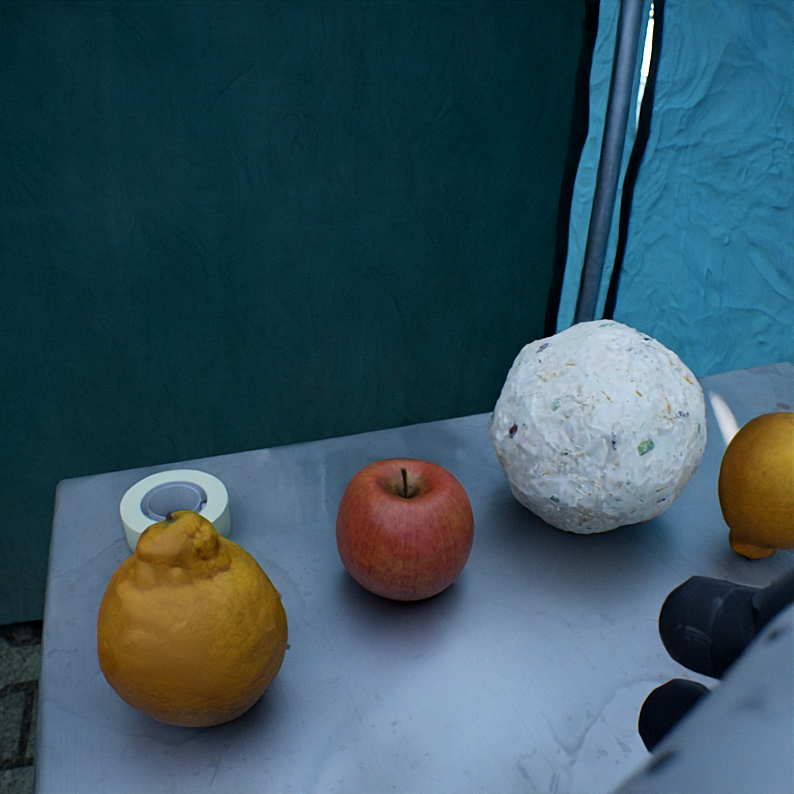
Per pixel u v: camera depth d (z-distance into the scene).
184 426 1.069
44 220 0.841
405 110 0.958
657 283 1.086
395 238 1.073
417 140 0.992
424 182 1.042
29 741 0.942
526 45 0.989
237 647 0.194
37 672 1.070
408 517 0.253
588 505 0.289
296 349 1.091
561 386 0.288
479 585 0.291
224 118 0.855
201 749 0.207
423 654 0.254
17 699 1.010
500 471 0.376
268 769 0.203
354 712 0.227
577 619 0.273
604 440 0.275
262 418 1.121
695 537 0.326
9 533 1.025
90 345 0.954
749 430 0.288
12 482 0.984
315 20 0.847
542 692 0.238
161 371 1.012
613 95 1.014
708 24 0.869
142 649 0.185
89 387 0.990
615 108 1.020
